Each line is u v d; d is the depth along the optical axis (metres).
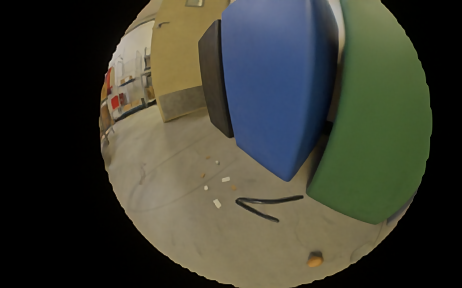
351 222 0.150
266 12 0.150
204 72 0.518
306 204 0.248
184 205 0.210
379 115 0.097
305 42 0.138
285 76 0.193
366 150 0.124
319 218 0.198
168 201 0.198
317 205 0.238
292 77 0.183
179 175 0.312
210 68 0.436
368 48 0.075
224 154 0.457
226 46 0.287
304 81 0.170
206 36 0.371
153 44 0.402
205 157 0.428
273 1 0.126
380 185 0.103
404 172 0.057
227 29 0.252
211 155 0.444
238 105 0.358
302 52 0.150
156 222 0.100
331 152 0.177
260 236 0.168
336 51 0.299
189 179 0.308
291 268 0.070
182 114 0.884
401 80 0.052
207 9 0.597
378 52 0.066
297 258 0.099
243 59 0.256
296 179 0.339
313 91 0.186
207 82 0.526
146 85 1.583
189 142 0.520
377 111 0.098
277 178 0.348
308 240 0.144
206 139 0.558
